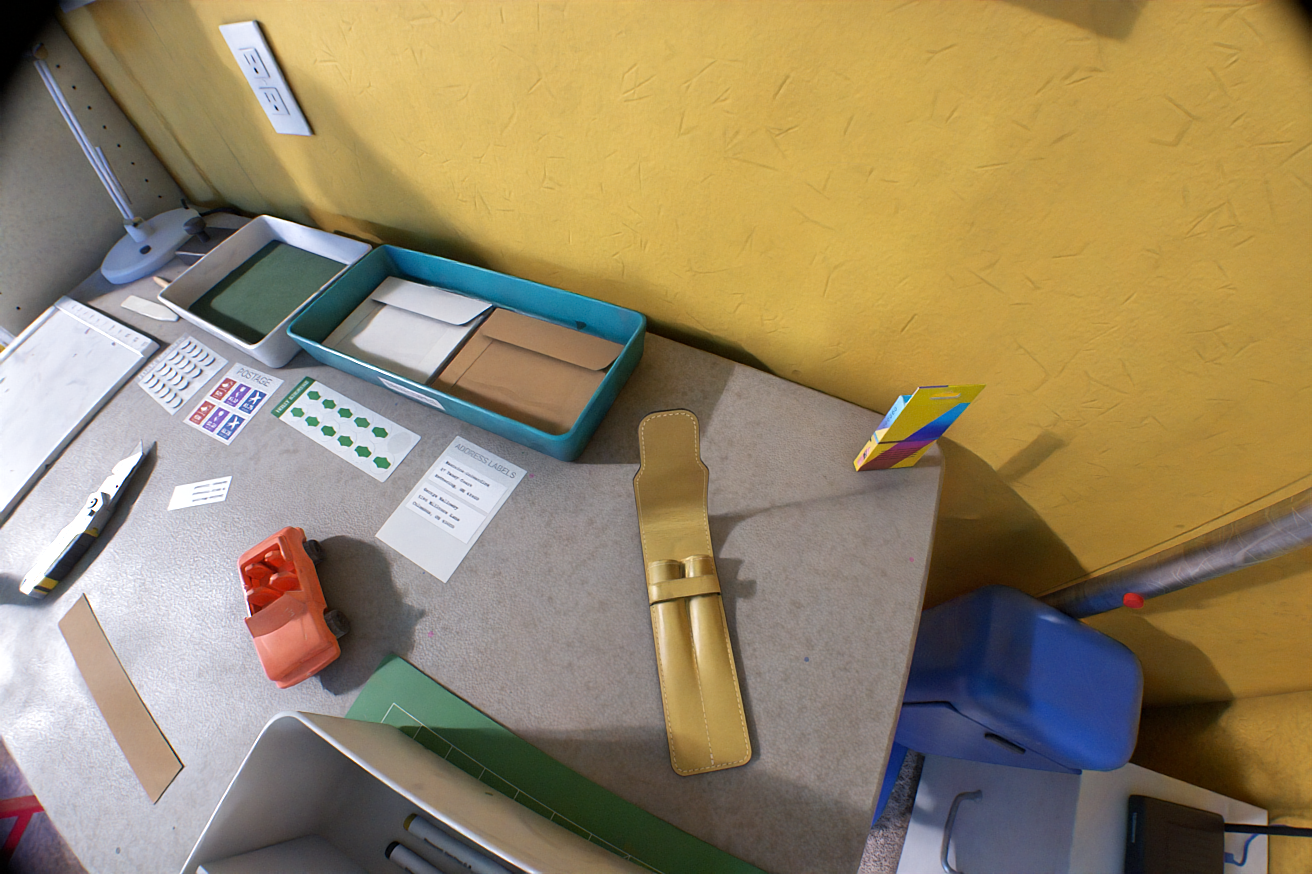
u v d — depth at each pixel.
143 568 0.298
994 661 0.364
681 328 0.437
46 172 0.420
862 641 0.293
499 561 0.315
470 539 0.322
